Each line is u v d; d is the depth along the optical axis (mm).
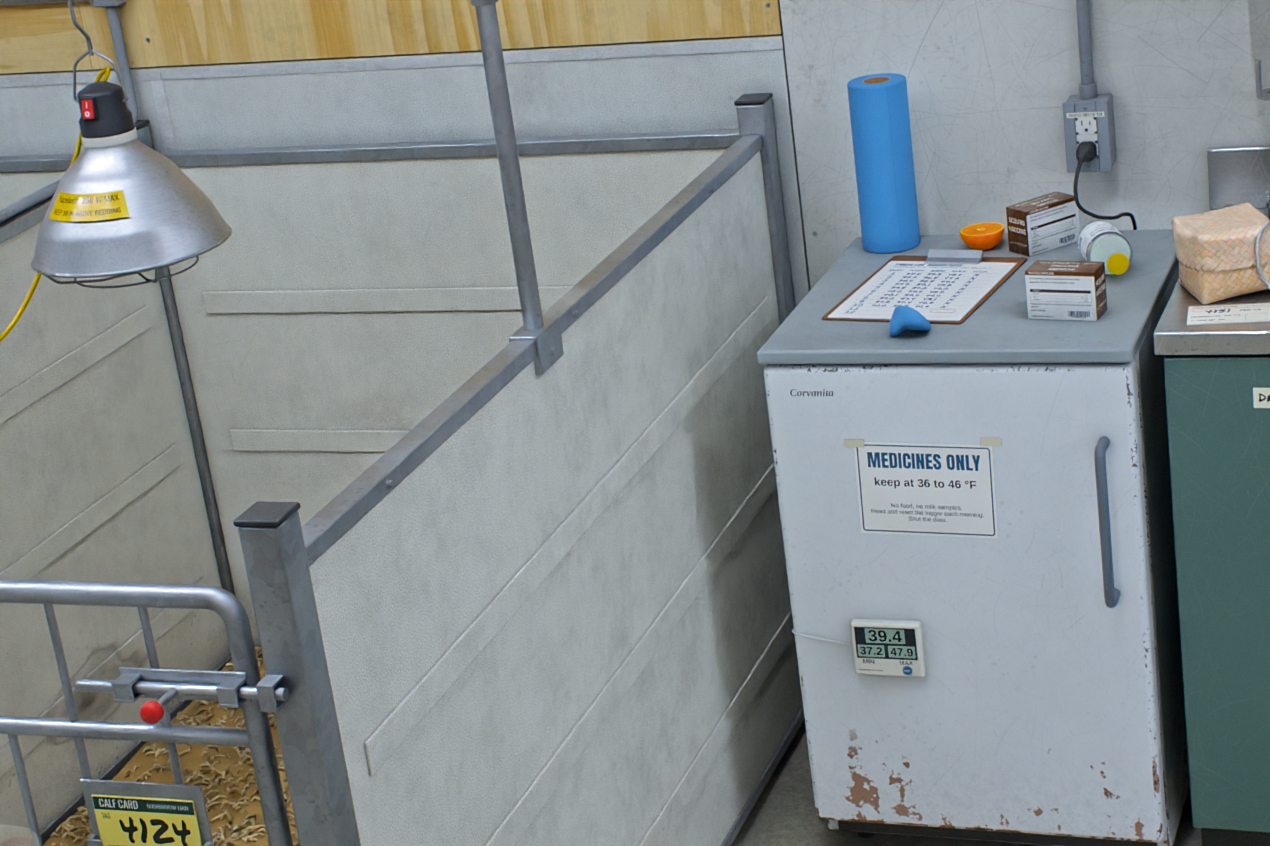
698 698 3844
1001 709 3731
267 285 4579
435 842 2961
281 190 4494
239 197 4529
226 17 4457
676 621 3737
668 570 3716
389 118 4420
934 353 3551
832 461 3674
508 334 4443
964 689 3740
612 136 4239
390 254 4465
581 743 3381
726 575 3970
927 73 4052
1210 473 3498
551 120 4313
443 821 2981
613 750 3506
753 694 4087
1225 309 3495
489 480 3104
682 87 4207
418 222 4421
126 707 4538
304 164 4457
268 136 4518
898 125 3959
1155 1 3885
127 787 2776
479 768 3078
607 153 4245
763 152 4132
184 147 4588
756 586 4116
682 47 4178
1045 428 3540
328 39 4404
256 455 4728
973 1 3983
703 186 3849
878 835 4010
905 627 3713
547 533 3279
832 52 4094
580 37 4237
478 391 3059
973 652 3712
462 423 3014
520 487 3195
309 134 4488
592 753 3431
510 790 3168
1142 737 3668
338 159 4423
